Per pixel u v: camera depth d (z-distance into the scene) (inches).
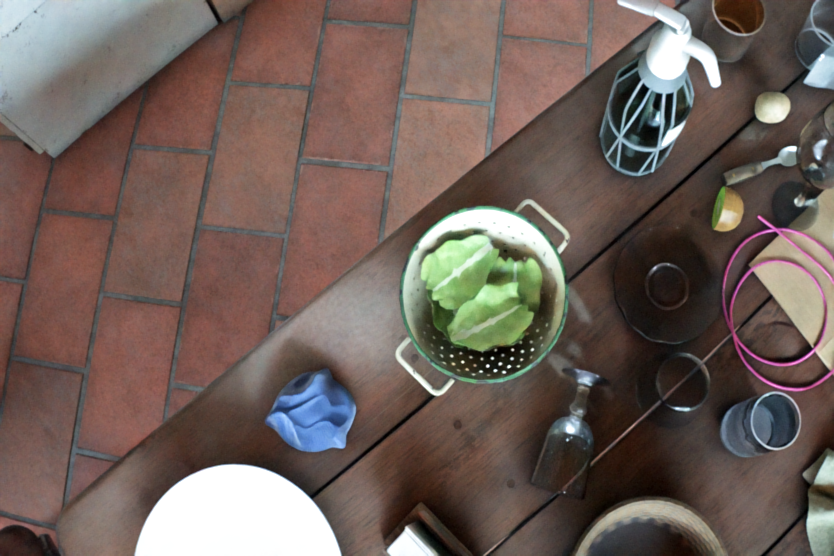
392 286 43.11
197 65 81.52
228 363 73.98
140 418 73.24
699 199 43.17
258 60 81.11
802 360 40.64
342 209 76.74
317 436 40.91
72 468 72.62
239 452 41.54
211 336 74.68
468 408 41.38
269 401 42.08
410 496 40.52
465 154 77.26
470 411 41.34
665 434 40.38
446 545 36.28
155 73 81.60
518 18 80.35
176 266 76.50
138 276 76.52
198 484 39.62
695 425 40.37
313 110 79.34
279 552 39.90
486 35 80.10
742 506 39.22
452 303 39.49
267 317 74.77
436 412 41.43
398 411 41.55
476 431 41.08
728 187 43.23
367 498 40.62
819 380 40.31
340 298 43.13
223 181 78.21
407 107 78.79
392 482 40.74
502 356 40.47
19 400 74.36
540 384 41.43
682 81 35.65
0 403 74.46
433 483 40.60
